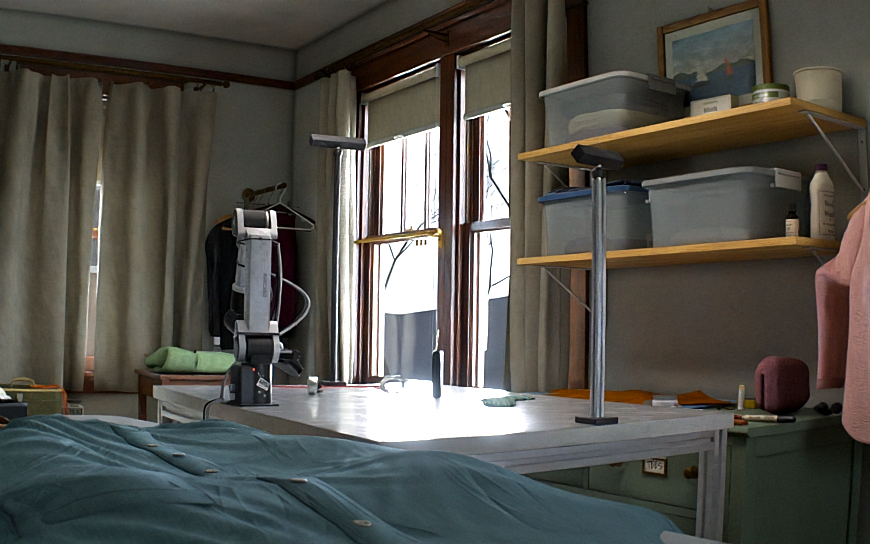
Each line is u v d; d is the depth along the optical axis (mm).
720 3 2852
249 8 4727
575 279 3348
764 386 2233
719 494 1933
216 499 541
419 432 1607
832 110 2290
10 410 2836
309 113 5304
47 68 4677
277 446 855
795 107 2216
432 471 643
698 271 2892
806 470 2172
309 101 5314
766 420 2113
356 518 547
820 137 2523
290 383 5322
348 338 4519
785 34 2634
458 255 4007
